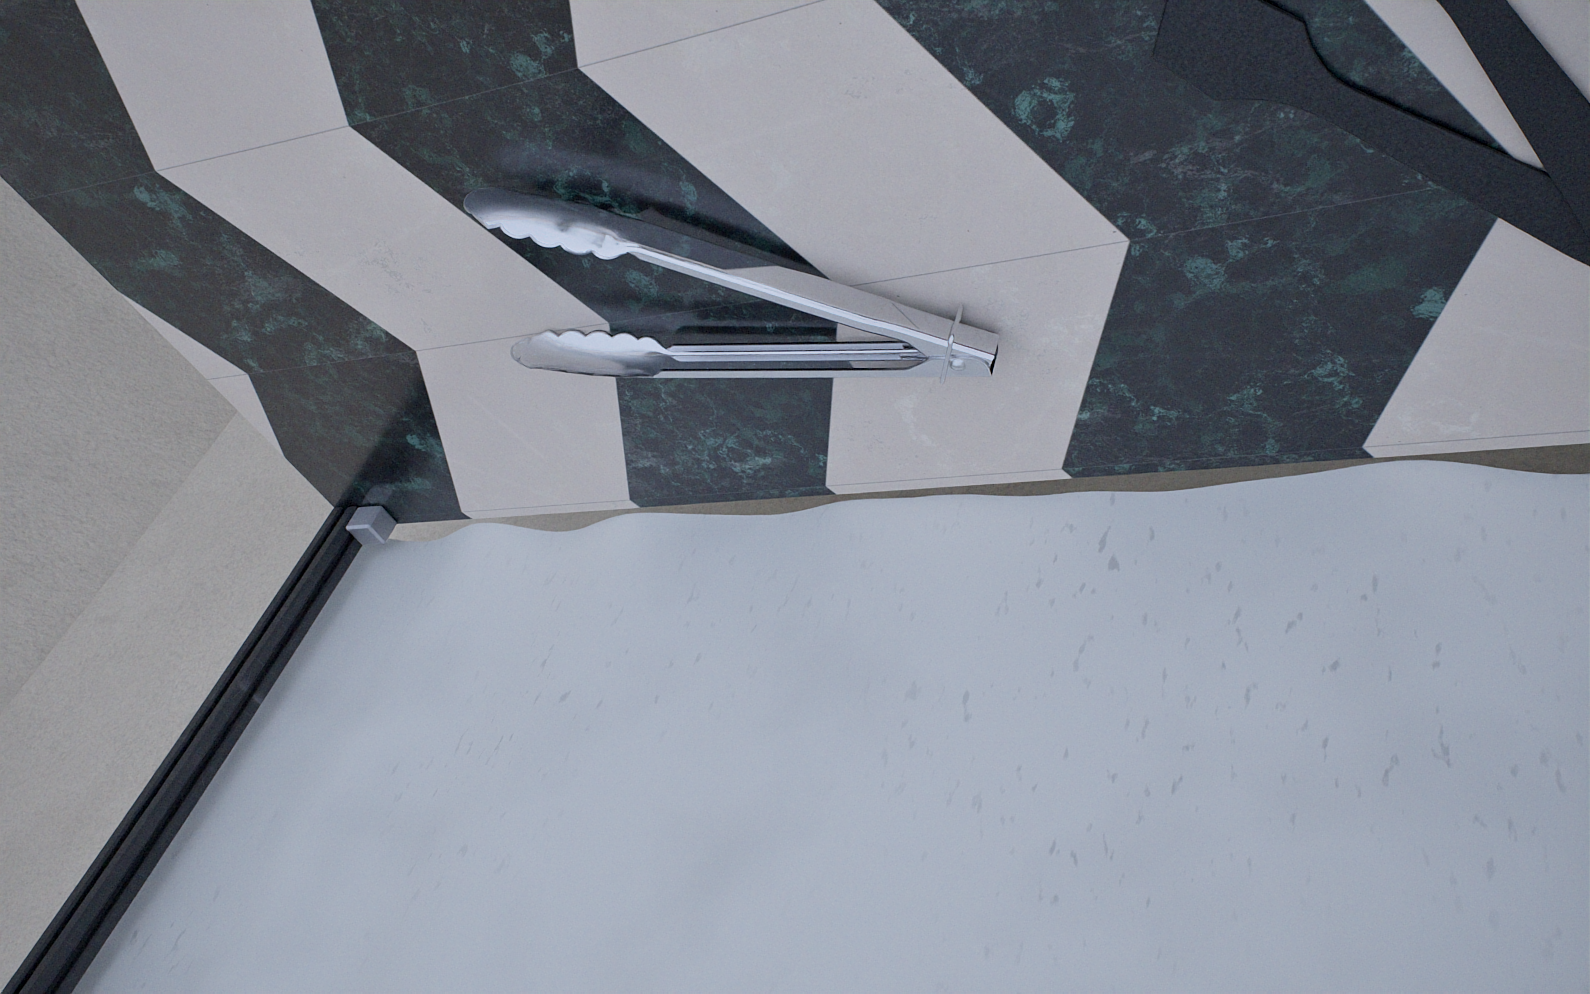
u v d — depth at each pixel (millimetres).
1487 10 429
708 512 977
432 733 736
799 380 647
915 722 596
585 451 743
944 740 586
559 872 628
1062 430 621
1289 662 542
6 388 1376
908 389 630
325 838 705
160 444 1390
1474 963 448
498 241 636
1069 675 582
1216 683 551
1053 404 610
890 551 671
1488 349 525
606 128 565
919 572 653
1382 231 499
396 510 850
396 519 859
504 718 713
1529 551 541
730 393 670
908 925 536
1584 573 530
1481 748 492
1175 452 611
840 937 542
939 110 511
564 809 651
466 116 584
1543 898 458
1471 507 556
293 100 608
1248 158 491
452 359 715
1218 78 467
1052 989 498
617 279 632
